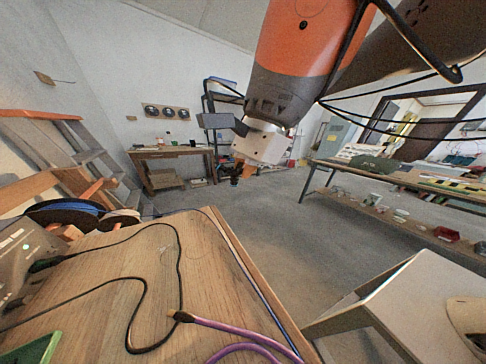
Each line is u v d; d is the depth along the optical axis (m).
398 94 2.272
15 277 0.182
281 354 0.158
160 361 0.149
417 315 0.276
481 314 0.248
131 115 1.597
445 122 0.169
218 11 1.256
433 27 0.132
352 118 2.591
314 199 1.935
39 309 0.185
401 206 1.864
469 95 3.213
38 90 0.691
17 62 0.624
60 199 0.359
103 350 0.155
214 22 1.389
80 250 0.273
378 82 2.425
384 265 0.997
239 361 0.152
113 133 1.537
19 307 0.177
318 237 1.232
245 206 1.669
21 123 0.465
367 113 2.661
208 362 0.147
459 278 0.354
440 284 0.337
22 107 0.578
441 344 0.238
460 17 0.119
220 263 0.261
